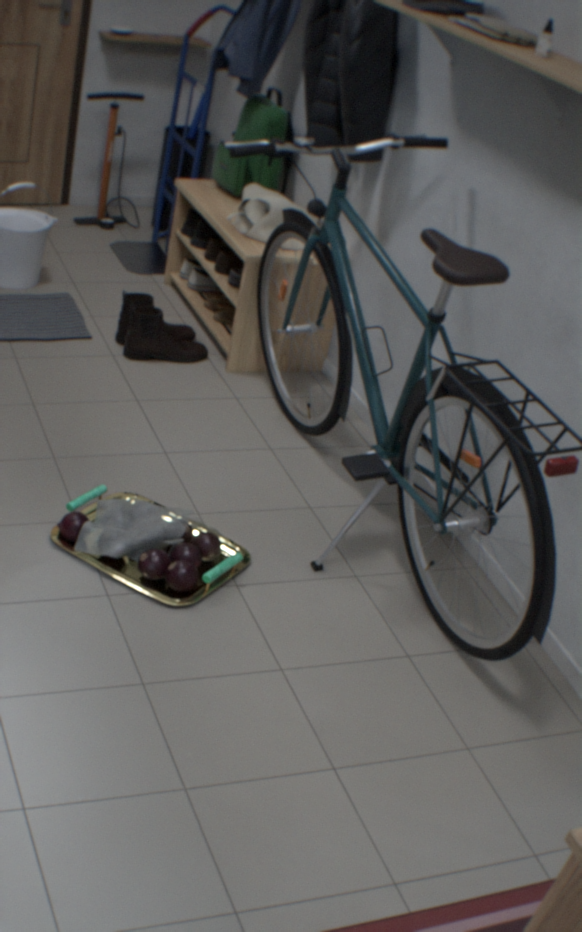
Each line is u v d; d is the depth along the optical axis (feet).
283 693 8.590
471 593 9.954
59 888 6.883
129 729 8.069
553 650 9.319
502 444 7.518
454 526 8.681
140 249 15.411
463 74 9.565
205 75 15.716
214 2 15.057
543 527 7.640
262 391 12.449
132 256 15.152
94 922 6.717
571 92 8.183
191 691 8.471
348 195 12.010
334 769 8.024
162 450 11.152
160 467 10.896
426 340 8.547
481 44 7.927
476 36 8.040
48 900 6.798
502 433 7.833
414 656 9.149
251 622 9.213
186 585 9.245
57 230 15.695
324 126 11.077
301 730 8.297
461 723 8.583
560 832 7.795
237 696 8.495
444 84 9.888
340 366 10.354
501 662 9.239
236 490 10.752
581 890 4.211
